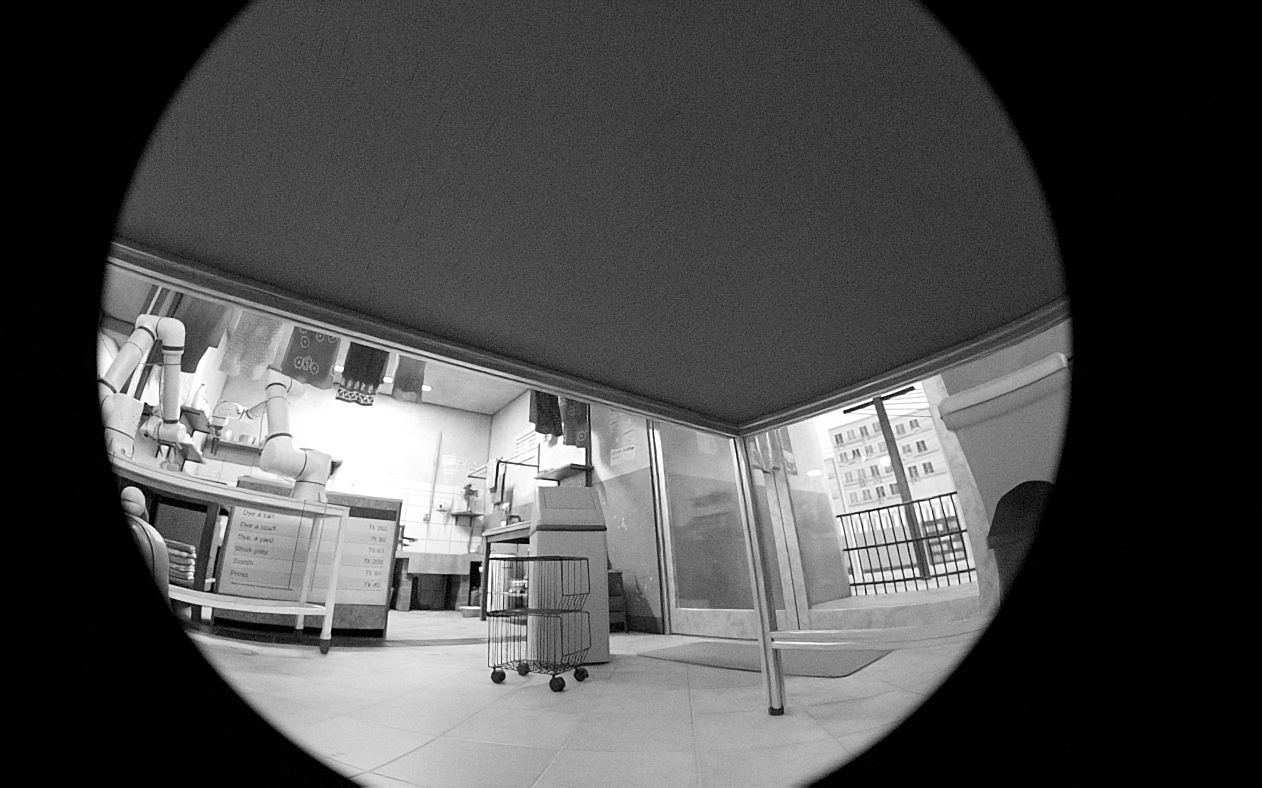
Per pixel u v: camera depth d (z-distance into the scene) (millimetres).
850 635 918
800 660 1571
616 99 429
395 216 565
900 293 737
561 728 999
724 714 1047
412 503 5190
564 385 995
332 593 1888
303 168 485
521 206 557
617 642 2427
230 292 638
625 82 412
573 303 756
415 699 1203
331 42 359
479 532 5514
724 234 608
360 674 1453
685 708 1131
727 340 884
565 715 1107
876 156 482
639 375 1030
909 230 593
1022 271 666
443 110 433
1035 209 528
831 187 528
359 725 909
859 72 391
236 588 2017
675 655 1911
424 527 5152
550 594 1737
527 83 411
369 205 546
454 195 538
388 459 5253
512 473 5231
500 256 643
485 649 2188
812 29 357
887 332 862
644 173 514
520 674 1604
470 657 1949
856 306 775
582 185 529
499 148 479
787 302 763
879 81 397
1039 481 766
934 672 1029
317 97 407
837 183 522
